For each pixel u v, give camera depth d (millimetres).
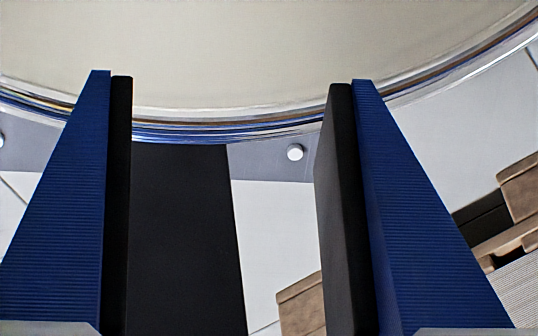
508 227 1605
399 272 93
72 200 96
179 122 234
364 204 104
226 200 1024
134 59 253
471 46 231
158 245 969
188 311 914
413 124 1492
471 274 94
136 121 233
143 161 1053
